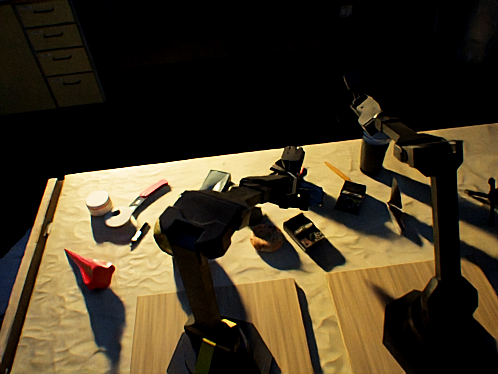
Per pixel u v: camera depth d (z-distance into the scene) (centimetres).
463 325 79.2
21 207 236.0
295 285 96.8
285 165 94.0
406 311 86.0
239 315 91.7
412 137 81.6
